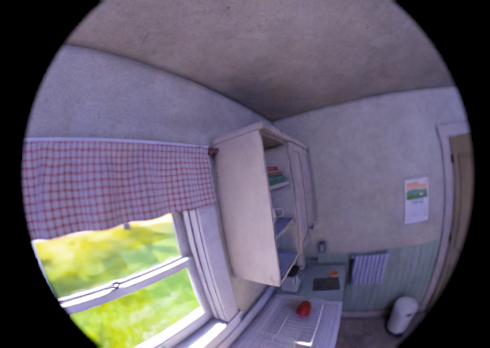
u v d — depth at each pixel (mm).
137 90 469
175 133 629
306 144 1445
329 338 499
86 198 251
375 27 327
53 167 177
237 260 757
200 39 454
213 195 660
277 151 962
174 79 631
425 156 773
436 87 574
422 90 689
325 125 1322
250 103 1143
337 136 1268
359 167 1172
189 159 582
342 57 596
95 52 278
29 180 116
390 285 911
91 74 290
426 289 614
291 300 961
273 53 602
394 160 972
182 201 524
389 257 970
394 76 658
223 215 786
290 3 311
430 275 628
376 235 1073
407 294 757
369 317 964
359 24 343
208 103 832
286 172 937
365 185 1146
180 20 333
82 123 291
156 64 518
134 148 392
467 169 379
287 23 411
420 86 666
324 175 1365
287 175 935
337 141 1273
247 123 1180
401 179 938
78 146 238
